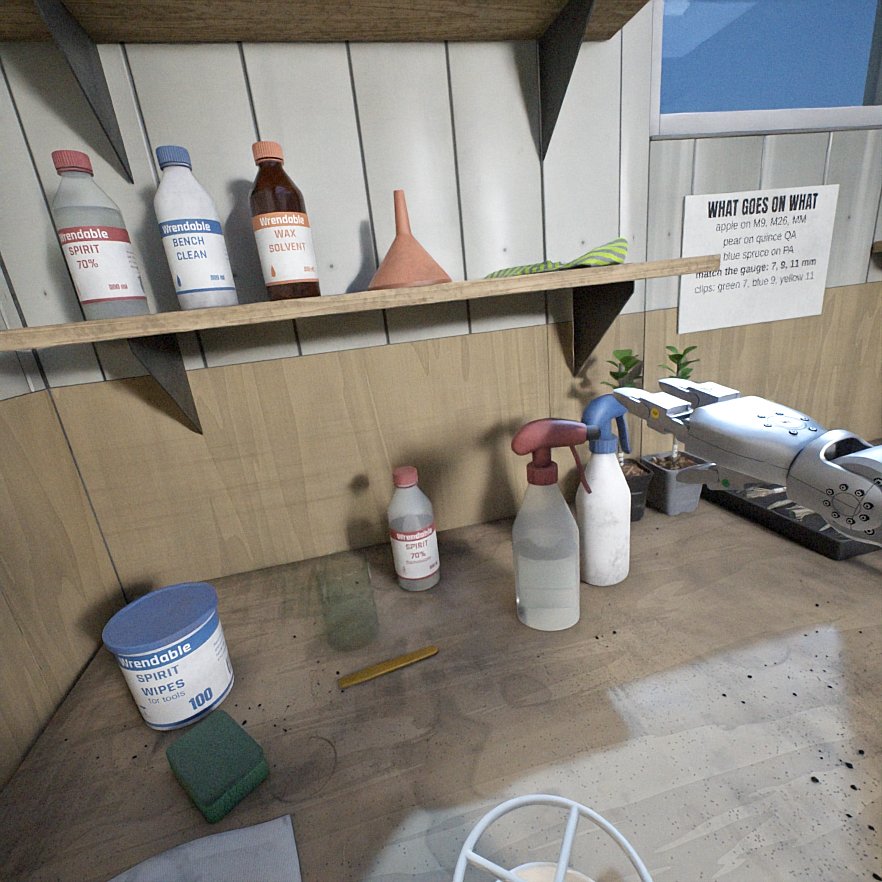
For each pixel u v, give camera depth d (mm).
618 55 724
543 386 851
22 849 401
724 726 439
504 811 276
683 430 380
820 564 656
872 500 273
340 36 623
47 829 416
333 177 681
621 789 395
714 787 388
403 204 614
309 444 782
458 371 806
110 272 541
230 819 406
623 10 637
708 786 389
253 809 413
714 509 841
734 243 853
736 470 349
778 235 869
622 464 823
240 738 450
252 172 657
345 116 664
